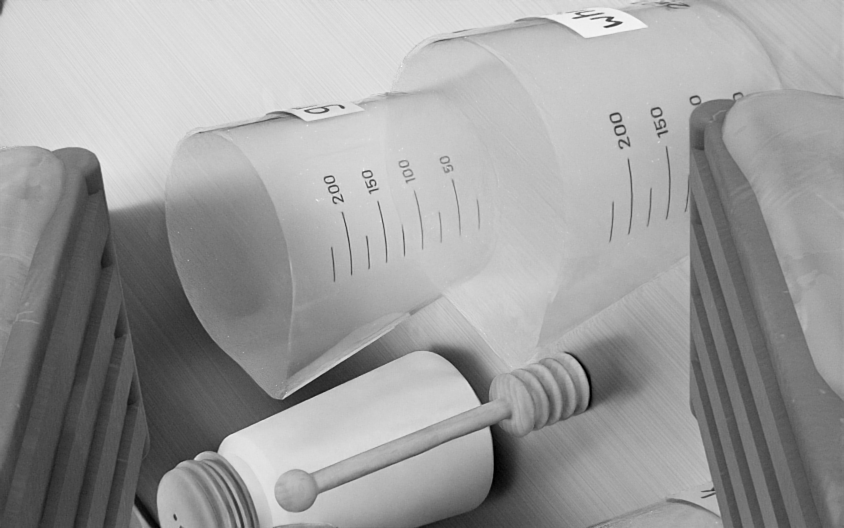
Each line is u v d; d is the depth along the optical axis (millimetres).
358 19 685
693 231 134
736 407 121
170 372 870
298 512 639
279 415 662
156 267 855
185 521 638
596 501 646
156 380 884
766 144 124
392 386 671
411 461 659
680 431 603
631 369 614
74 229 126
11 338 115
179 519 641
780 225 118
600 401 631
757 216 120
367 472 594
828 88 518
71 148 133
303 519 641
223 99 773
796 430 105
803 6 518
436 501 670
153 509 922
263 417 812
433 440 607
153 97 819
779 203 120
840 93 515
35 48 899
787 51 527
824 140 124
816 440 102
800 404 105
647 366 608
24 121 928
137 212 857
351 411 660
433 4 648
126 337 138
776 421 107
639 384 613
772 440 108
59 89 889
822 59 517
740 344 117
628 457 627
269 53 737
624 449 627
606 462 636
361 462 593
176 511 641
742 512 121
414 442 603
